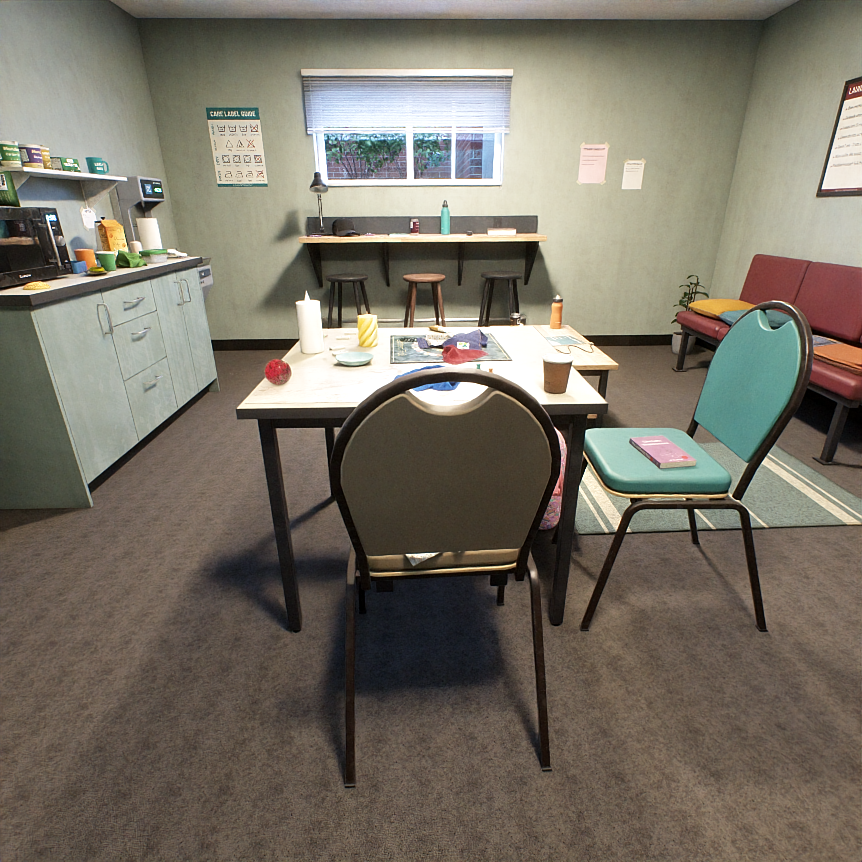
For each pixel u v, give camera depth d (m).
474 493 0.977
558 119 4.062
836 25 3.179
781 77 3.668
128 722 1.295
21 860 1.021
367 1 3.463
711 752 1.216
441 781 1.158
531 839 1.051
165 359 2.896
